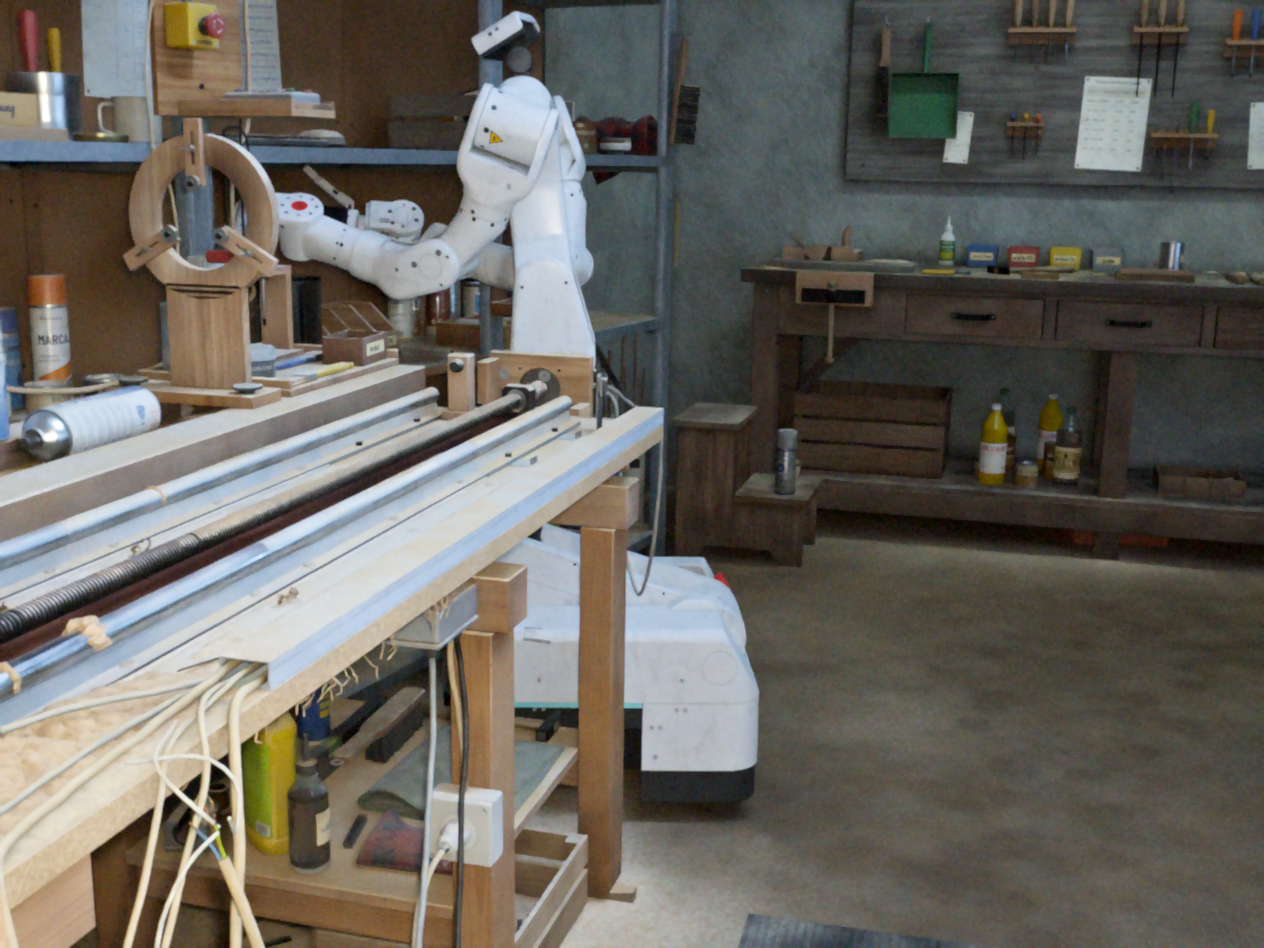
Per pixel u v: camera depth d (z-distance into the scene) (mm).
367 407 2150
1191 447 4842
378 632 1281
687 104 3963
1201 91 4576
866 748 2988
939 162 4846
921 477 4669
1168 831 2633
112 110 2491
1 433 1676
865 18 4815
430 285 2436
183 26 2213
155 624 1185
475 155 2355
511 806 1830
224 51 2358
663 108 3982
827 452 4727
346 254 2490
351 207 2894
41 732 988
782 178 5034
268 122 3111
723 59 5004
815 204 5021
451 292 3671
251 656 1104
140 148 2229
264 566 1346
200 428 1782
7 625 1136
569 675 2560
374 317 3314
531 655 2550
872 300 4415
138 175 1938
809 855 2521
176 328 1971
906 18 4779
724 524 4360
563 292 2555
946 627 3782
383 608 1288
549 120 2338
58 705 1035
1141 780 2852
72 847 873
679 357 5275
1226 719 3177
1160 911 2348
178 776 982
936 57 4778
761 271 4504
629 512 2210
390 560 1373
